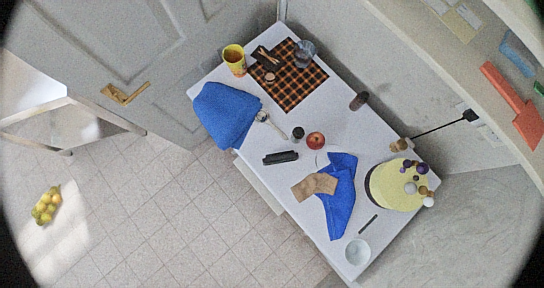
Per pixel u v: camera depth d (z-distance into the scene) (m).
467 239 0.603
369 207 0.883
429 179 0.912
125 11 0.625
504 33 0.441
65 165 1.739
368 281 0.812
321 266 1.601
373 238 0.855
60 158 1.751
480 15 0.450
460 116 0.745
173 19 0.778
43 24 0.473
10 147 1.761
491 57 0.425
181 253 1.606
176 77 1.012
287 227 1.664
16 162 1.730
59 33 0.522
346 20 0.881
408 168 0.785
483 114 0.401
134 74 0.836
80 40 0.590
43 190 1.683
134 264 1.577
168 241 1.624
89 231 1.622
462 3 0.454
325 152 0.933
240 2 0.956
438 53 0.423
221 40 1.054
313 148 0.888
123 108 0.901
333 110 0.977
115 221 1.647
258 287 1.561
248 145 0.935
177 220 1.662
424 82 0.781
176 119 1.296
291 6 1.097
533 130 0.382
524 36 0.265
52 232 1.606
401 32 0.436
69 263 1.555
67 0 0.485
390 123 1.105
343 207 0.862
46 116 1.836
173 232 1.640
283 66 1.020
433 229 0.769
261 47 1.028
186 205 1.690
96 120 1.639
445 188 0.920
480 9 0.454
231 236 1.643
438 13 0.444
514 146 0.382
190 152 1.785
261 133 0.948
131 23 0.668
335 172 0.891
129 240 1.617
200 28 0.901
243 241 1.636
